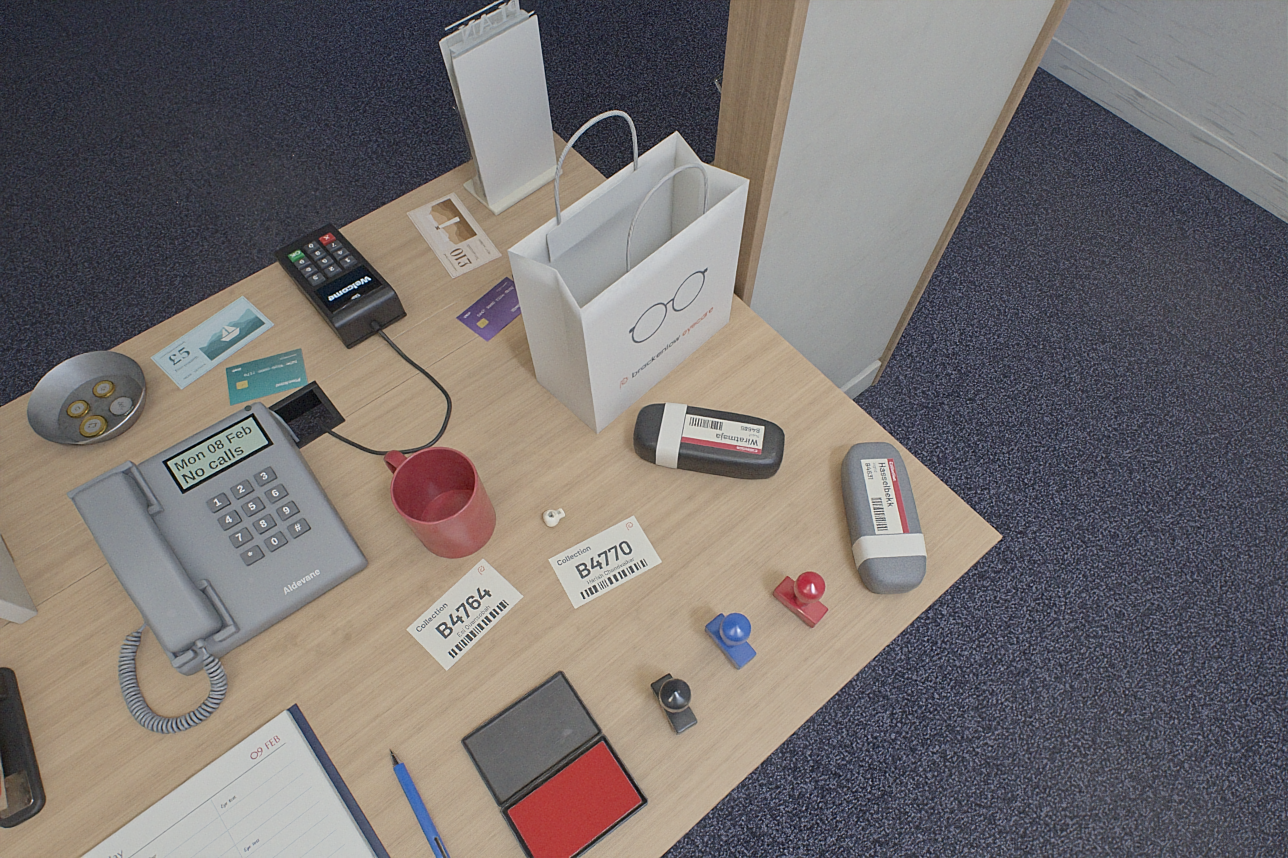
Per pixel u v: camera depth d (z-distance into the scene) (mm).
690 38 2308
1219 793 1372
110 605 748
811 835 1331
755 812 1347
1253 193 2024
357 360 881
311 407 883
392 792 676
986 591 1536
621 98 2182
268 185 2008
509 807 668
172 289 1848
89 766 682
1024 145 2120
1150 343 1820
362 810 669
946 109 970
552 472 820
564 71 2231
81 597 751
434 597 756
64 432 830
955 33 843
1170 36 1969
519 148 949
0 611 709
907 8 745
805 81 720
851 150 881
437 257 953
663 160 763
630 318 719
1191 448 1692
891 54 787
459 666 726
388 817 667
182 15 2321
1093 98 2204
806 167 840
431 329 903
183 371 871
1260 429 1717
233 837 646
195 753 688
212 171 2028
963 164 1150
